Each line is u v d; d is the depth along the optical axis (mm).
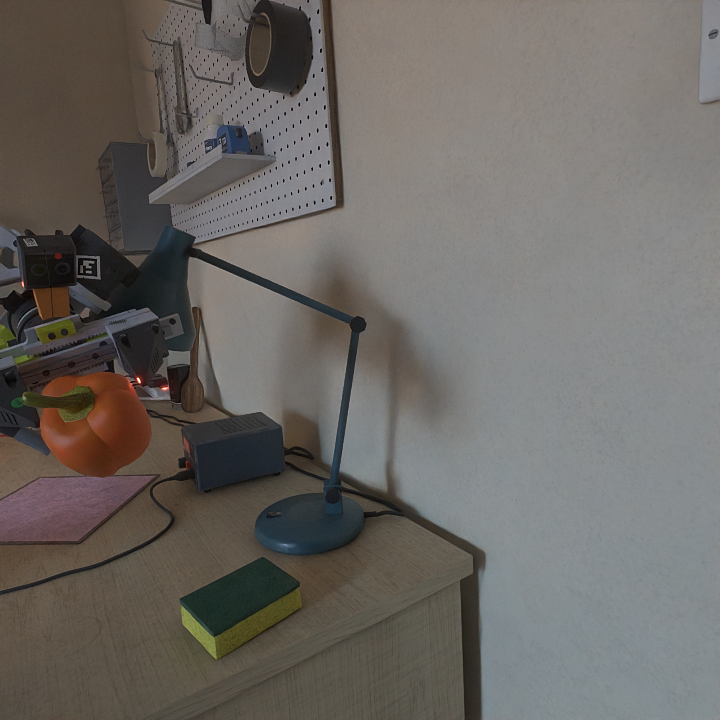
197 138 1224
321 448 970
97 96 1690
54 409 376
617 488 479
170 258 625
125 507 816
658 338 429
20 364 435
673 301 415
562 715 575
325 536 649
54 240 457
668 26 390
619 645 502
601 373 476
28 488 916
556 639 566
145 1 1484
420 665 605
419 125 627
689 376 413
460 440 648
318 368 933
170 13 1254
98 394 379
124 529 743
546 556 561
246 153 908
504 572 617
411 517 760
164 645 501
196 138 1230
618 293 452
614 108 432
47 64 1607
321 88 754
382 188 705
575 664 549
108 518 777
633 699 498
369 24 677
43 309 469
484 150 551
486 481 620
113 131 1726
